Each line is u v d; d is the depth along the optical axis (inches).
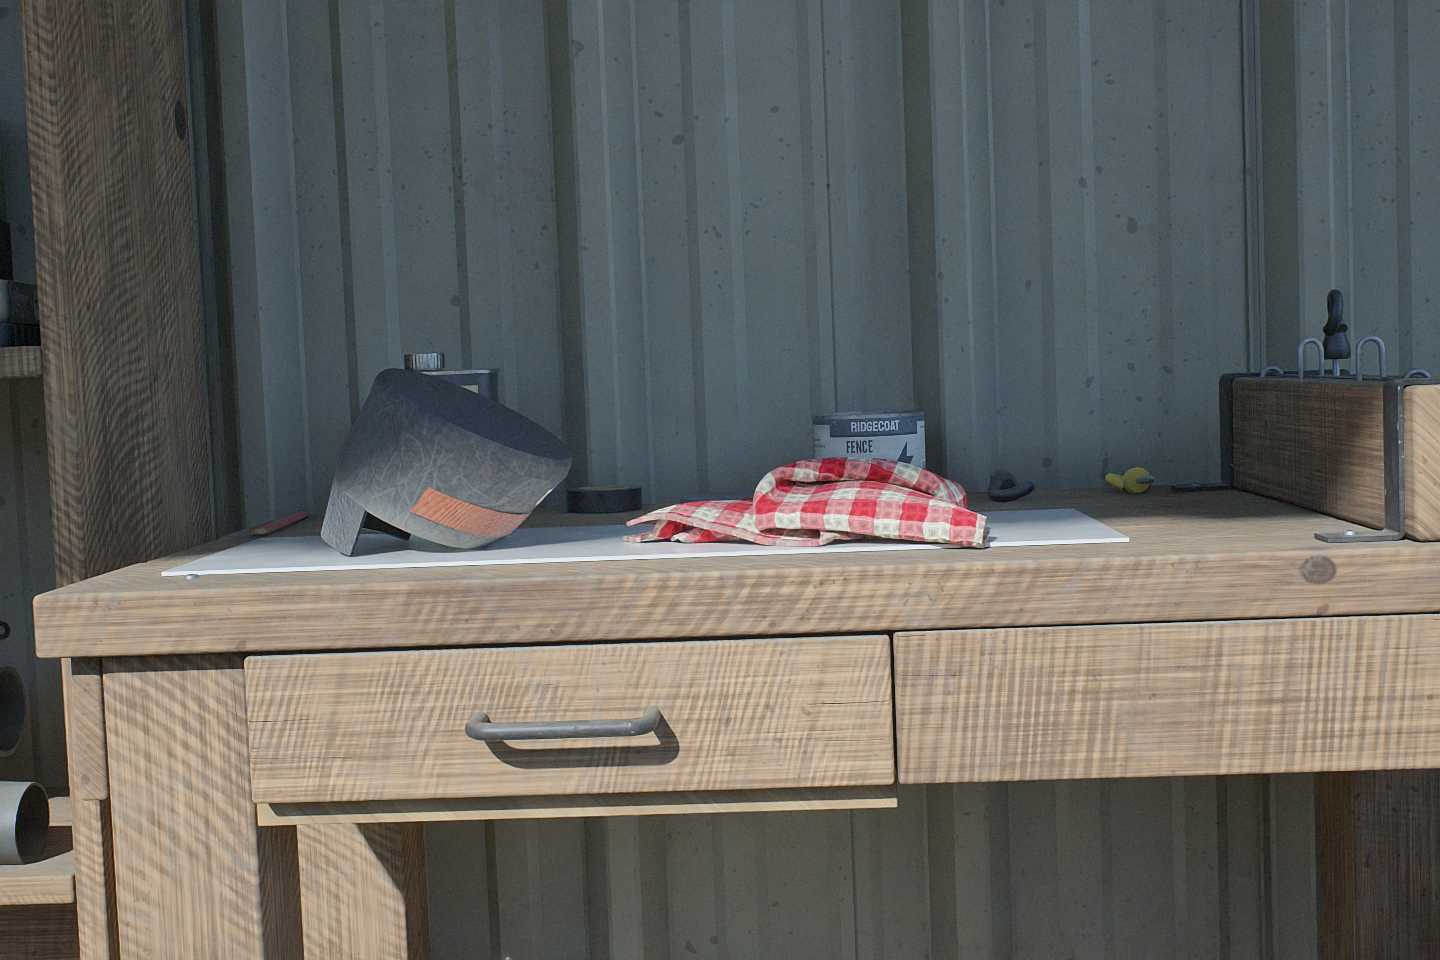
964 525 41.58
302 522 57.21
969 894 59.92
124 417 52.34
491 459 42.89
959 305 58.63
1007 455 60.15
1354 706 39.17
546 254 60.32
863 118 59.59
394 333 60.63
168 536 55.66
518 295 60.45
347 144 60.17
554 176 60.05
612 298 59.10
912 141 59.19
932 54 58.16
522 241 60.32
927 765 39.63
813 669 39.59
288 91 60.30
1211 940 60.79
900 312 59.97
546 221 60.24
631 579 39.55
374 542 48.19
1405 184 58.94
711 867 61.49
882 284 59.93
